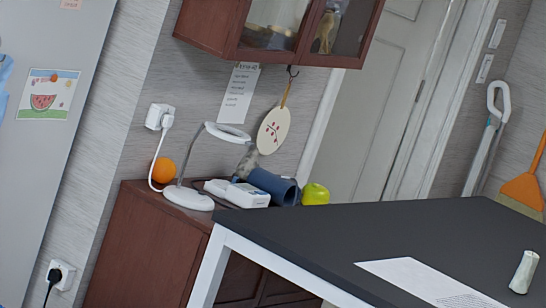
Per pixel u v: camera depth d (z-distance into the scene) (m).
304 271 4.085
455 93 6.189
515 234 5.116
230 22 4.469
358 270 4.124
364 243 4.402
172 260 4.567
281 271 4.124
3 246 4.584
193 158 4.928
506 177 6.494
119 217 4.669
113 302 4.684
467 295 4.233
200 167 4.978
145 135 4.680
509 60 6.478
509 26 6.354
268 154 5.223
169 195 4.610
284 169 5.392
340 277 4.015
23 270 4.702
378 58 6.283
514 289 4.420
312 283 4.072
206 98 4.856
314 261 4.072
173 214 4.556
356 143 6.342
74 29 4.460
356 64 5.075
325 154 6.415
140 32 4.577
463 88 6.202
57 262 4.706
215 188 4.823
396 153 6.762
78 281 4.709
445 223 4.946
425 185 6.278
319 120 5.413
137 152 4.681
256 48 4.593
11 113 4.386
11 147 4.442
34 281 4.802
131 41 4.595
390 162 6.282
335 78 5.383
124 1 4.608
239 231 4.185
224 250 4.241
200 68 4.769
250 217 4.276
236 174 5.022
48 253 4.771
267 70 5.067
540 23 6.408
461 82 6.181
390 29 6.254
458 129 6.350
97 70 4.664
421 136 6.239
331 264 4.096
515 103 6.470
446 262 4.494
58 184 4.675
